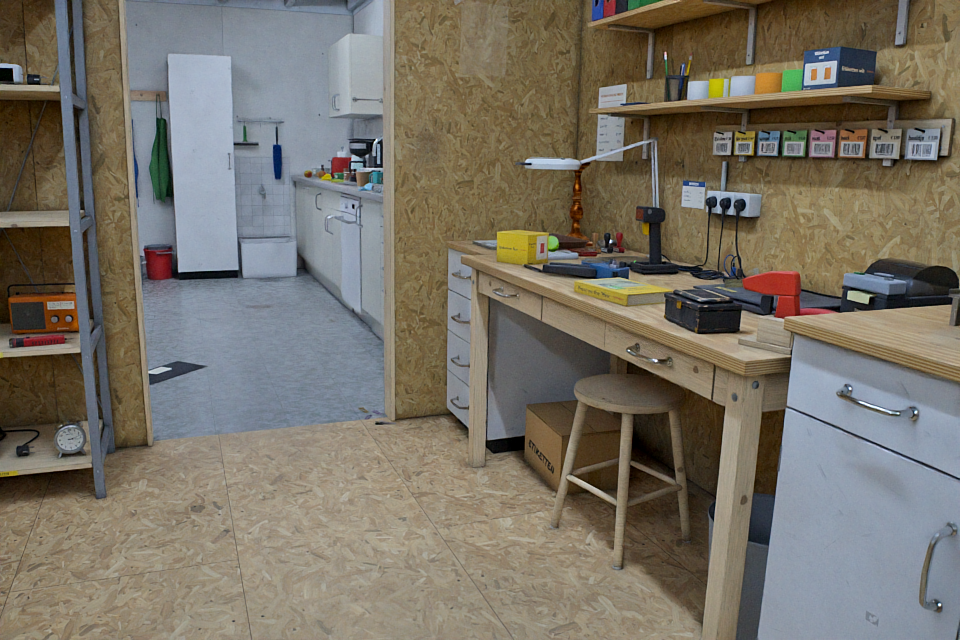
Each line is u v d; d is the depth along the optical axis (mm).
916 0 1764
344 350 4471
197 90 6472
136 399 2902
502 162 3254
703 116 2543
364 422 3279
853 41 1947
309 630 1827
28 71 2546
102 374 2801
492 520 2418
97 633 1779
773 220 2270
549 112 3286
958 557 1071
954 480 1073
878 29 1872
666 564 2167
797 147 2130
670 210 2752
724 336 1546
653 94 2802
